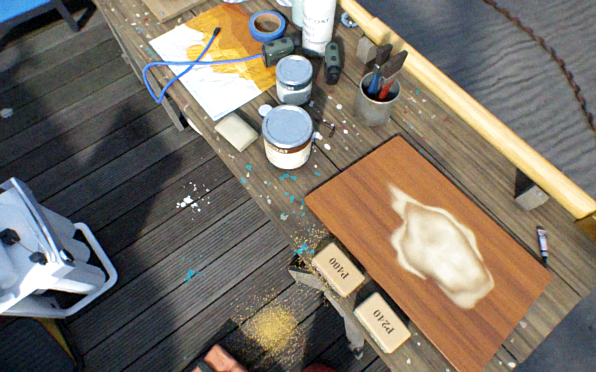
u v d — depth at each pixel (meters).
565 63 3.173
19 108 1.878
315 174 0.850
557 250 0.783
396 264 0.754
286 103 0.912
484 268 0.752
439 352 0.697
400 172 0.839
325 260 0.738
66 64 1.986
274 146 0.754
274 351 1.426
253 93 0.940
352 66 0.980
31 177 1.715
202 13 1.053
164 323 1.463
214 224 1.631
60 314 1.386
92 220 1.632
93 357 1.411
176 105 1.884
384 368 1.405
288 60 0.863
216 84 0.950
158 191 1.693
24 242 1.175
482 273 0.748
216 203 1.670
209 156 1.767
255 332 1.452
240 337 1.444
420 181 0.830
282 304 1.496
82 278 1.289
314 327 1.462
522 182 0.846
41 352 1.306
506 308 0.721
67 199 1.672
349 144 0.883
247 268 1.553
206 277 1.537
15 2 1.847
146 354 1.418
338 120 0.910
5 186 1.234
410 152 0.860
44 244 1.173
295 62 0.860
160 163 1.749
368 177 0.833
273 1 1.075
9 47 2.034
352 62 0.985
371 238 0.776
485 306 0.722
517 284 0.740
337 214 0.797
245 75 0.962
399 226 0.787
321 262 0.736
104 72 1.967
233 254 1.577
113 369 1.395
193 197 1.681
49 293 1.340
